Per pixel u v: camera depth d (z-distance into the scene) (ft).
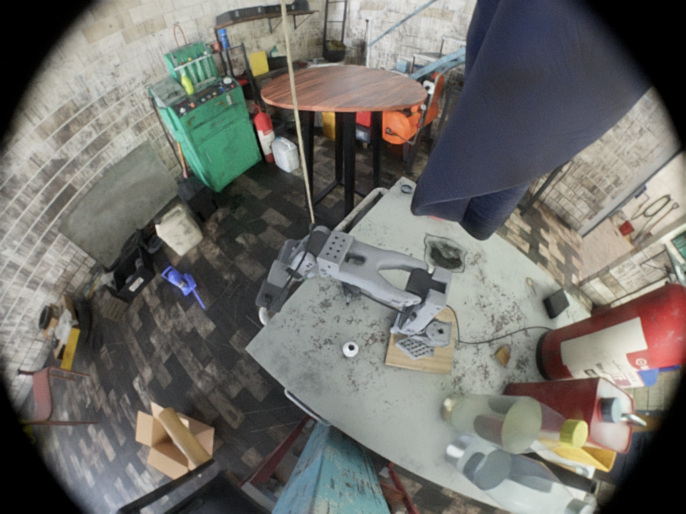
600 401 0.425
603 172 3.637
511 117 0.390
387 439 1.137
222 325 4.414
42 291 2.769
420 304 0.815
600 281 3.829
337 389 1.322
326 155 7.188
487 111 0.434
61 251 3.229
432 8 3.704
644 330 0.403
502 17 0.218
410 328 1.002
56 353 2.585
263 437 3.289
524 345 1.384
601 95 0.181
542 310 1.520
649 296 0.427
